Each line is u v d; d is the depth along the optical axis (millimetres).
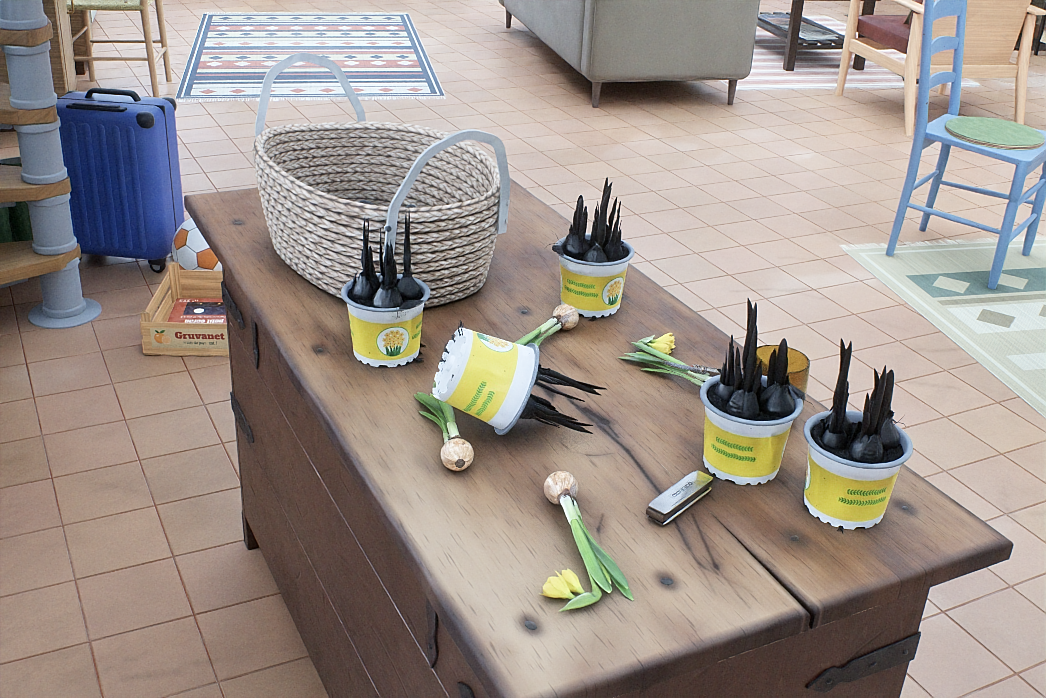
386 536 1444
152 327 3127
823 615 1151
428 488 1302
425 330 1654
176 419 2878
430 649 1342
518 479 1327
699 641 1094
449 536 1224
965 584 2424
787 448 1412
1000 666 2201
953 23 5377
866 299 3719
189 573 2348
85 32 5550
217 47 6384
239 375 2161
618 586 1155
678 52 5515
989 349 3427
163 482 2631
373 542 1505
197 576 2341
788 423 1307
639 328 1689
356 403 1462
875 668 1340
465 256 1694
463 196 1878
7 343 3194
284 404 1849
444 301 1721
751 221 4307
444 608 1126
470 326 1672
